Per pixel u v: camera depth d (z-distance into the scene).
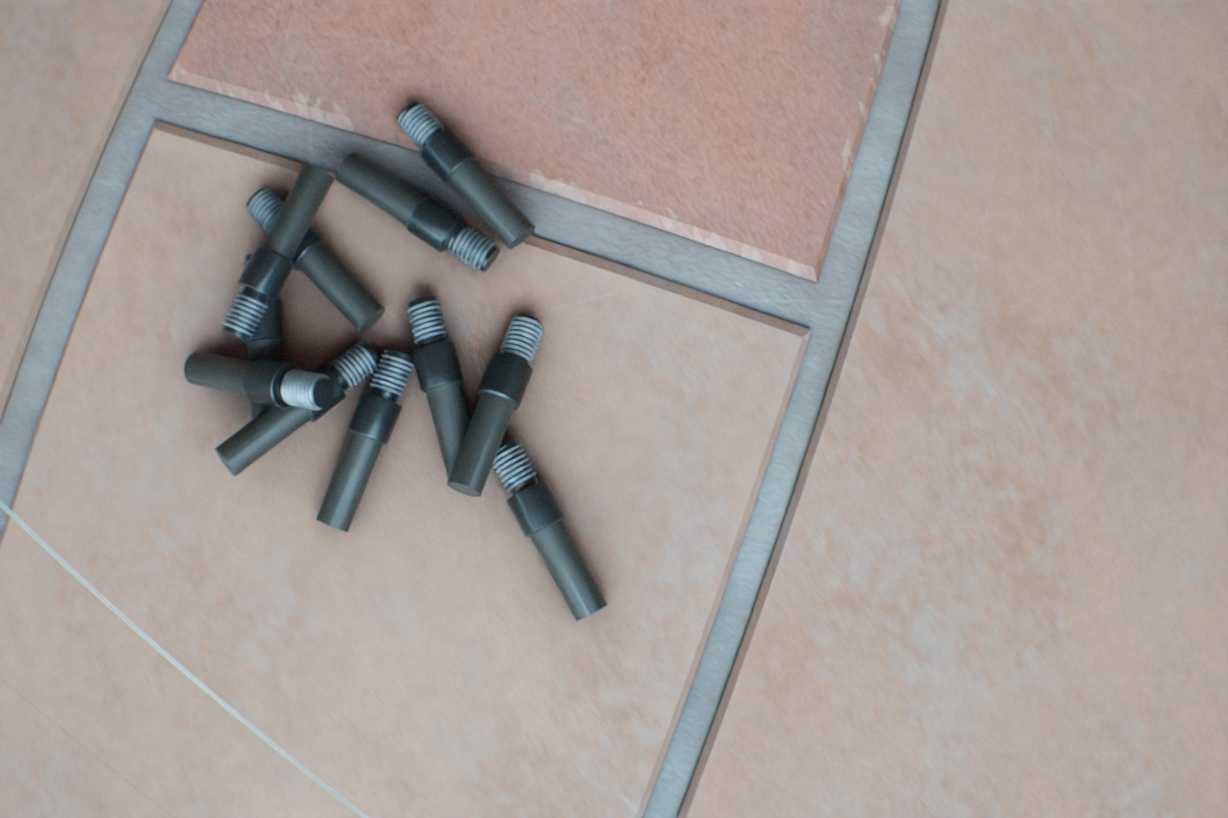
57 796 0.357
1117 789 0.356
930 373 0.371
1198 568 0.363
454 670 0.361
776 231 0.376
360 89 0.381
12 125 0.382
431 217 0.364
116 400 0.370
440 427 0.360
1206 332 0.372
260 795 0.357
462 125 0.380
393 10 0.384
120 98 0.383
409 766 0.358
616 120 0.380
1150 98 0.380
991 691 0.360
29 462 0.368
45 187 0.379
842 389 0.370
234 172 0.378
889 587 0.364
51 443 0.369
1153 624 0.362
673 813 0.360
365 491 0.367
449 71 0.382
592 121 0.380
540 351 0.372
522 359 0.361
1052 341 0.372
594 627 0.363
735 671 0.362
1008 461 0.368
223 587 0.364
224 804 0.357
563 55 0.382
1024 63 0.382
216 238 0.376
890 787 0.357
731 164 0.378
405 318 0.373
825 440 0.368
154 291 0.374
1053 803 0.356
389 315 0.373
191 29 0.384
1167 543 0.364
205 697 0.361
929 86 0.381
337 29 0.383
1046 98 0.380
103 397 0.371
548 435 0.369
